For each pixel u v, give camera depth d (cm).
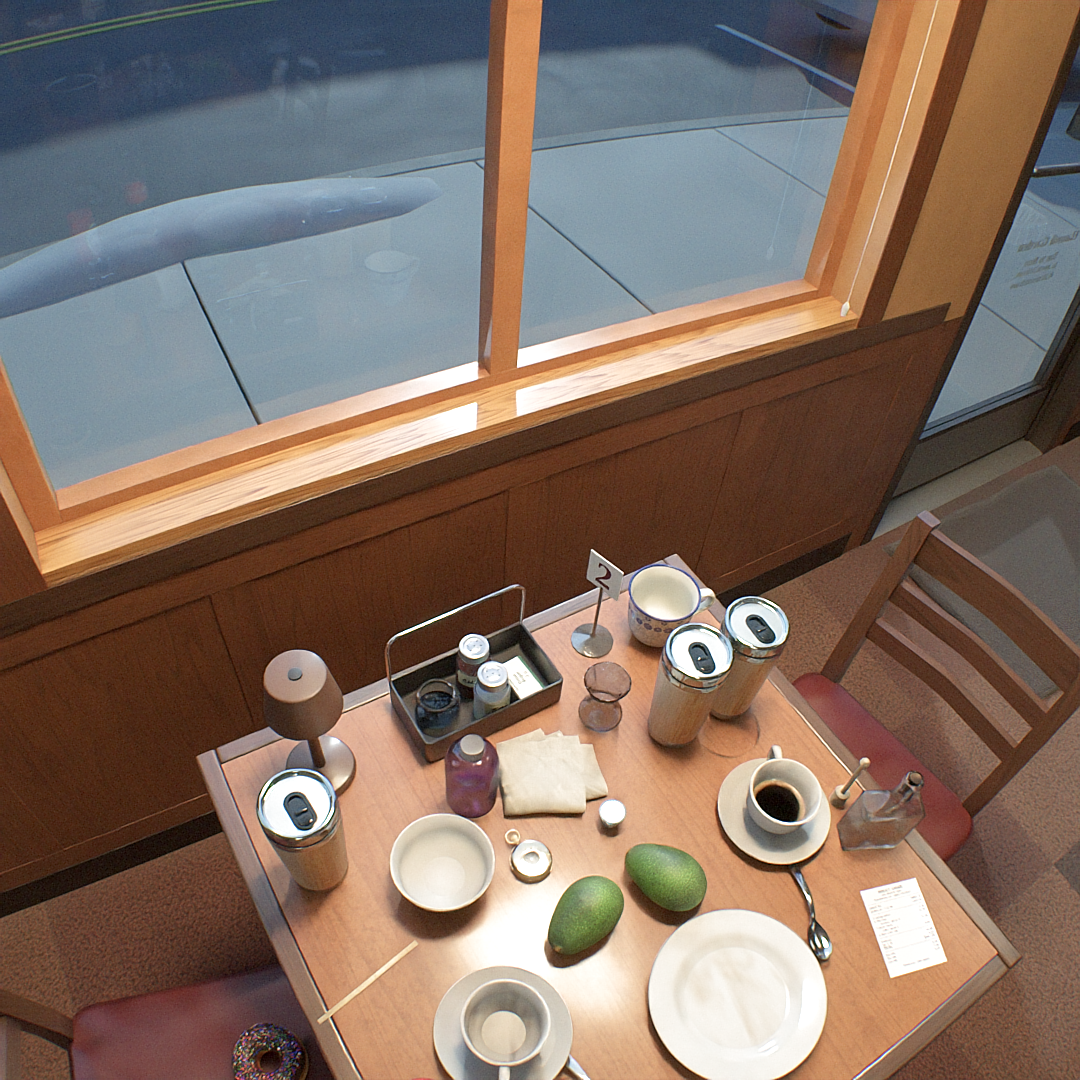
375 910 93.9
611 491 161.9
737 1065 82.7
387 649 104.0
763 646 101.3
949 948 93.7
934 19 123.6
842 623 224.1
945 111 134.5
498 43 100.9
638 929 94.6
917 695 209.7
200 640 132.1
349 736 109.0
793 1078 83.3
